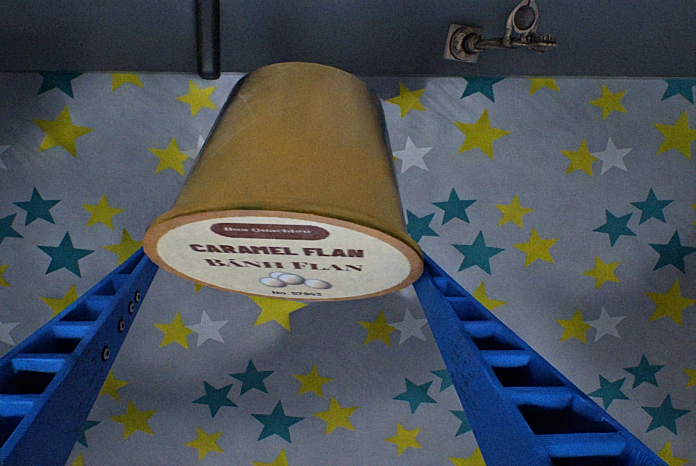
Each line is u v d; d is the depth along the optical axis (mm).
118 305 109
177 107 797
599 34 628
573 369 858
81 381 90
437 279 129
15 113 786
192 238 116
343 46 672
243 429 840
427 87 812
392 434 852
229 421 838
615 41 654
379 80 808
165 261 133
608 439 76
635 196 841
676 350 864
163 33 623
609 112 828
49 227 801
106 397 826
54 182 797
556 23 591
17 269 804
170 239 118
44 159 793
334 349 837
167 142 800
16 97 785
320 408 843
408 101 812
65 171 796
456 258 835
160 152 801
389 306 836
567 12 559
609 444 75
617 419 868
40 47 675
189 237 116
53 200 799
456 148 821
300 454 848
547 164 830
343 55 711
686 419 874
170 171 803
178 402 832
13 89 783
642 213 843
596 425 81
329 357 838
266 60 734
